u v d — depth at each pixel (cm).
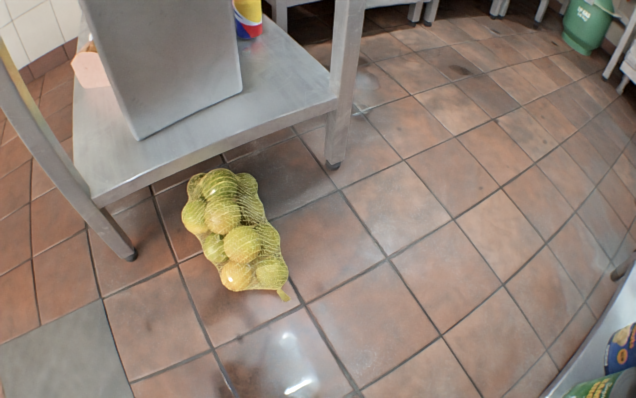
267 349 62.2
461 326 64.6
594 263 71.7
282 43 76.8
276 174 85.1
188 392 56.4
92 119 62.7
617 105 118.9
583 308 64.7
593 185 87.4
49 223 75.3
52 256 70.0
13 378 50.7
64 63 120.8
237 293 68.3
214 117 62.0
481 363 59.8
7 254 68.9
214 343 62.3
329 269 71.9
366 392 57.7
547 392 44.2
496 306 66.7
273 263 65.7
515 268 71.8
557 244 75.2
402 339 63.5
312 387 58.3
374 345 63.0
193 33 49.0
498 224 78.5
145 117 55.1
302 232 76.6
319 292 69.1
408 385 58.2
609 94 123.6
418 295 68.7
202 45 51.8
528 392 55.0
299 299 68.3
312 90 66.6
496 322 64.7
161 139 58.9
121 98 49.1
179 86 55.2
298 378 59.2
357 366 60.7
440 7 148.9
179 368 58.9
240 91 65.2
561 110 107.9
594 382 36.0
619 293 52.4
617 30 140.9
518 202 82.3
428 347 62.5
